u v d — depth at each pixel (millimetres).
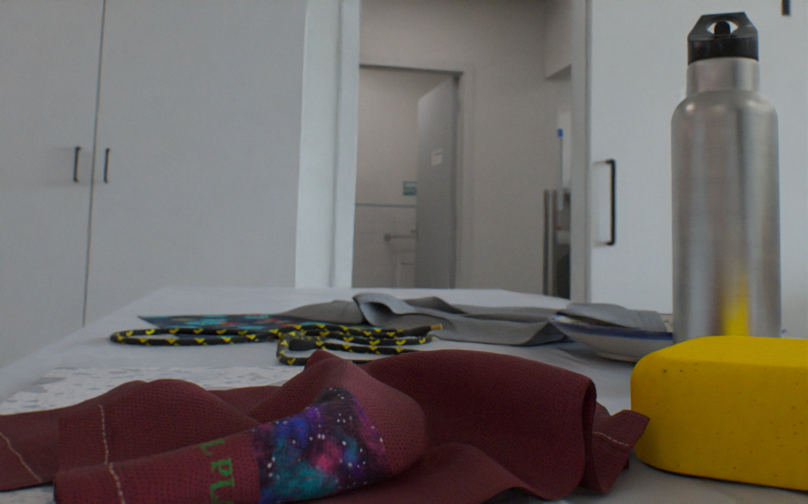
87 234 2344
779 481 308
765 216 539
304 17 2551
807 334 3547
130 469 243
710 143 546
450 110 5627
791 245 3569
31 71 2350
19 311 2282
